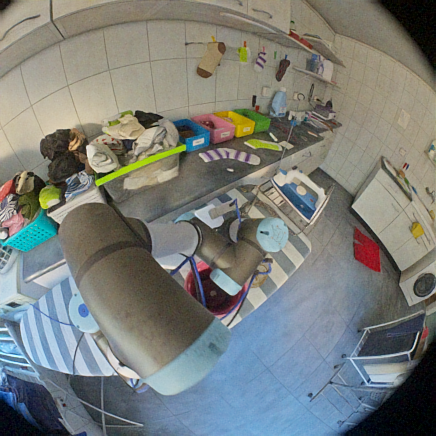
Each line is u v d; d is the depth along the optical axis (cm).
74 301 21.3
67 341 26.9
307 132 102.3
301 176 54.3
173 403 50.8
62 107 47.0
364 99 93.9
